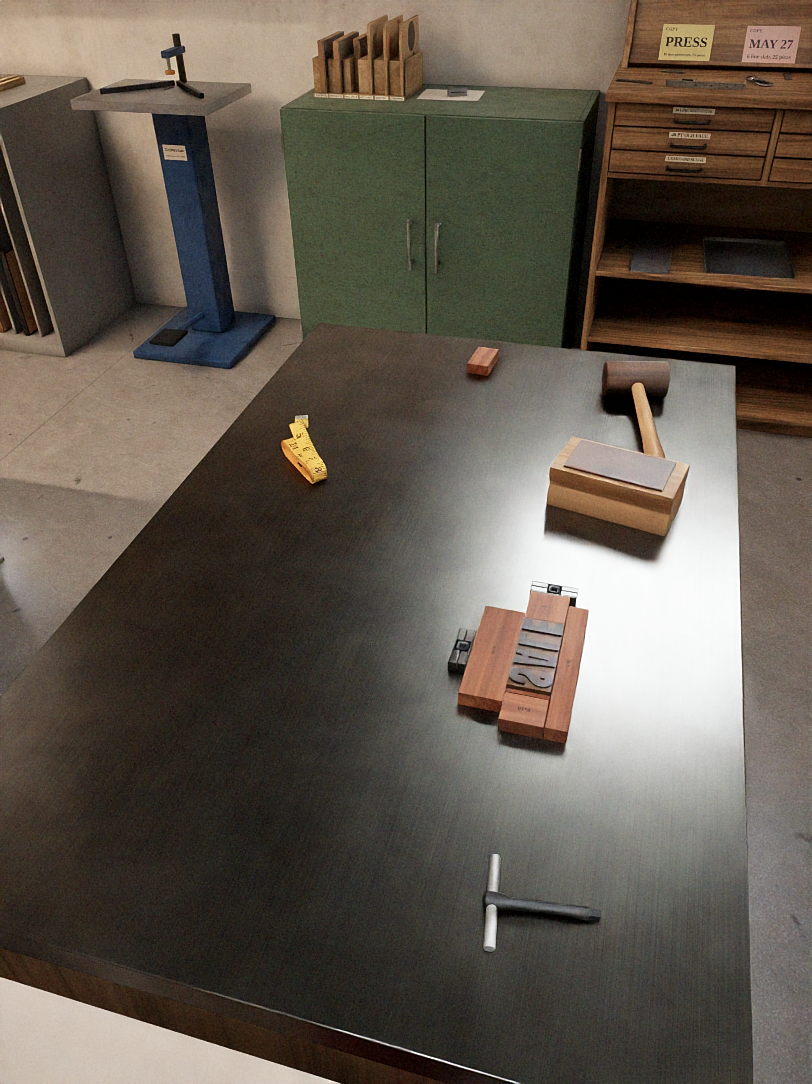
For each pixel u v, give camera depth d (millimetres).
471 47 2886
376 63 2756
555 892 676
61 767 778
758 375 3061
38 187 3143
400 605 938
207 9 3040
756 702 1988
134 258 3735
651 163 2459
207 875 693
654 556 995
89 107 2892
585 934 649
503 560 995
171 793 754
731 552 998
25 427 3026
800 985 1492
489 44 2866
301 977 628
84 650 894
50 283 3287
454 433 1215
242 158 3333
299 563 997
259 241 3525
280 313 3703
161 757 785
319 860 701
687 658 869
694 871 687
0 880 693
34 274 3377
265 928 657
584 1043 590
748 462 2766
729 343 2771
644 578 965
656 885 679
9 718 824
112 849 713
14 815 740
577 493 1053
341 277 3028
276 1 2963
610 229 2984
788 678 2044
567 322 3033
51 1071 582
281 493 1108
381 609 934
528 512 1066
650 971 627
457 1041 592
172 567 996
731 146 2379
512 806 737
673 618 914
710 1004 608
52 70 3327
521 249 2795
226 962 638
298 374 1363
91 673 868
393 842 713
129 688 851
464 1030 598
